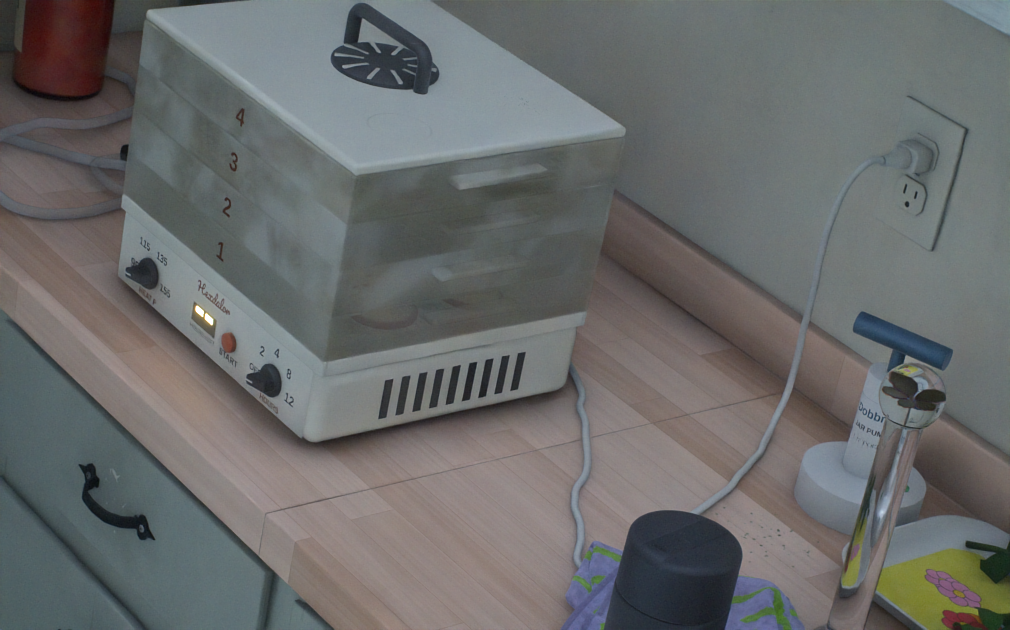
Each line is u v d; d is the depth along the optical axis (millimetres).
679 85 2409
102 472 2213
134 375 2136
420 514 2024
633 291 2445
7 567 2382
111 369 2139
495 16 2607
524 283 2134
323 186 1997
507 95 2127
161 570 2159
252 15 2182
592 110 2132
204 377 2154
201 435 2070
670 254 2430
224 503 2030
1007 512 2151
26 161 2457
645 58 2440
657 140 2445
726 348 2375
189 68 2114
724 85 2362
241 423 2098
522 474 2107
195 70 2108
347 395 2061
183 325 2184
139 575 2190
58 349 2205
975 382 2179
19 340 2295
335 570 1933
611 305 2410
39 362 2272
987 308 2156
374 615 1891
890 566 2077
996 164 2125
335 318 2020
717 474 2165
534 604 1941
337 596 1924
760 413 2275
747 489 2152
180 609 2144
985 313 2159
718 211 2394
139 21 2793
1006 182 2119
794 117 2298
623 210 2472
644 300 2432
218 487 2034
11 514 2360
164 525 2144
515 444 2148
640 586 1728
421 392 2111
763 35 2313
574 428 2190
